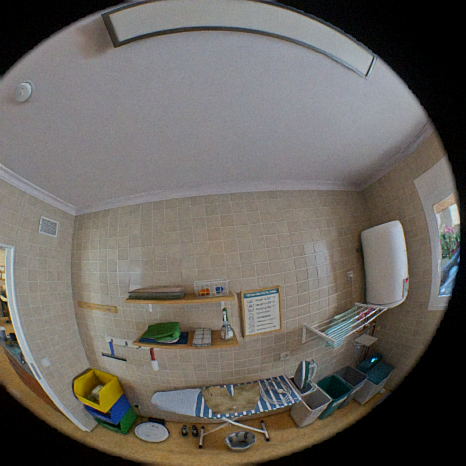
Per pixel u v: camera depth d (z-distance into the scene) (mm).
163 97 405
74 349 762
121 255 1084
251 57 229
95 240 1133
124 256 1080
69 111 329
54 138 424
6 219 474
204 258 1038
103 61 178
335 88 248
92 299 1003
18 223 583
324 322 762
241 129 601
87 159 652
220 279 945
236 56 233
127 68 242
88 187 921
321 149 679
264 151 759
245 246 1039
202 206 1137
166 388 755
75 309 982
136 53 189
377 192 835
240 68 284
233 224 1085
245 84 355
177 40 164
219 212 1116
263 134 626
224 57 241
